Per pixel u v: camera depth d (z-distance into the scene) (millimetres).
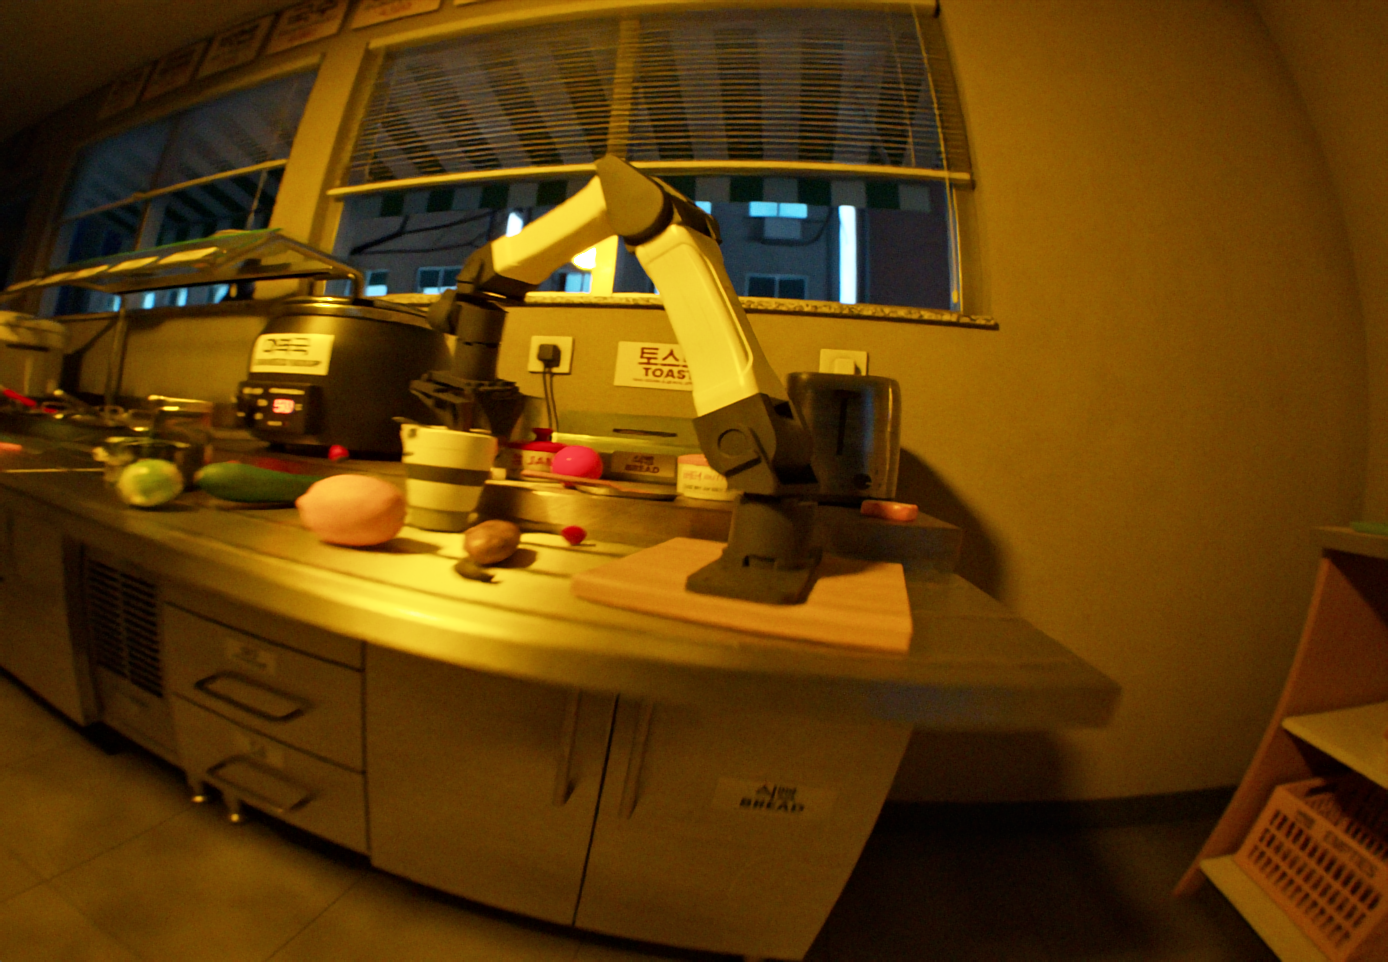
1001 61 966
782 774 546
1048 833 819
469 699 657
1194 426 833
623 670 290
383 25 1464
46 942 384
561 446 766
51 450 839
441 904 726
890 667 271
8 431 1064
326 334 828
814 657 290
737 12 1163
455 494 585
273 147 1568
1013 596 937
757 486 405
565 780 571
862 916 678
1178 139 831
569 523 645
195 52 1734
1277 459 753
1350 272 667
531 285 706
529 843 623
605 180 537
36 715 1000
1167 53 817
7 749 825
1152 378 870
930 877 760
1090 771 826
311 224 1460
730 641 311
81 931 437
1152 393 869
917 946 571
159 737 869
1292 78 676
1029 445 950
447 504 584
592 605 379
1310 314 722
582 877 603
